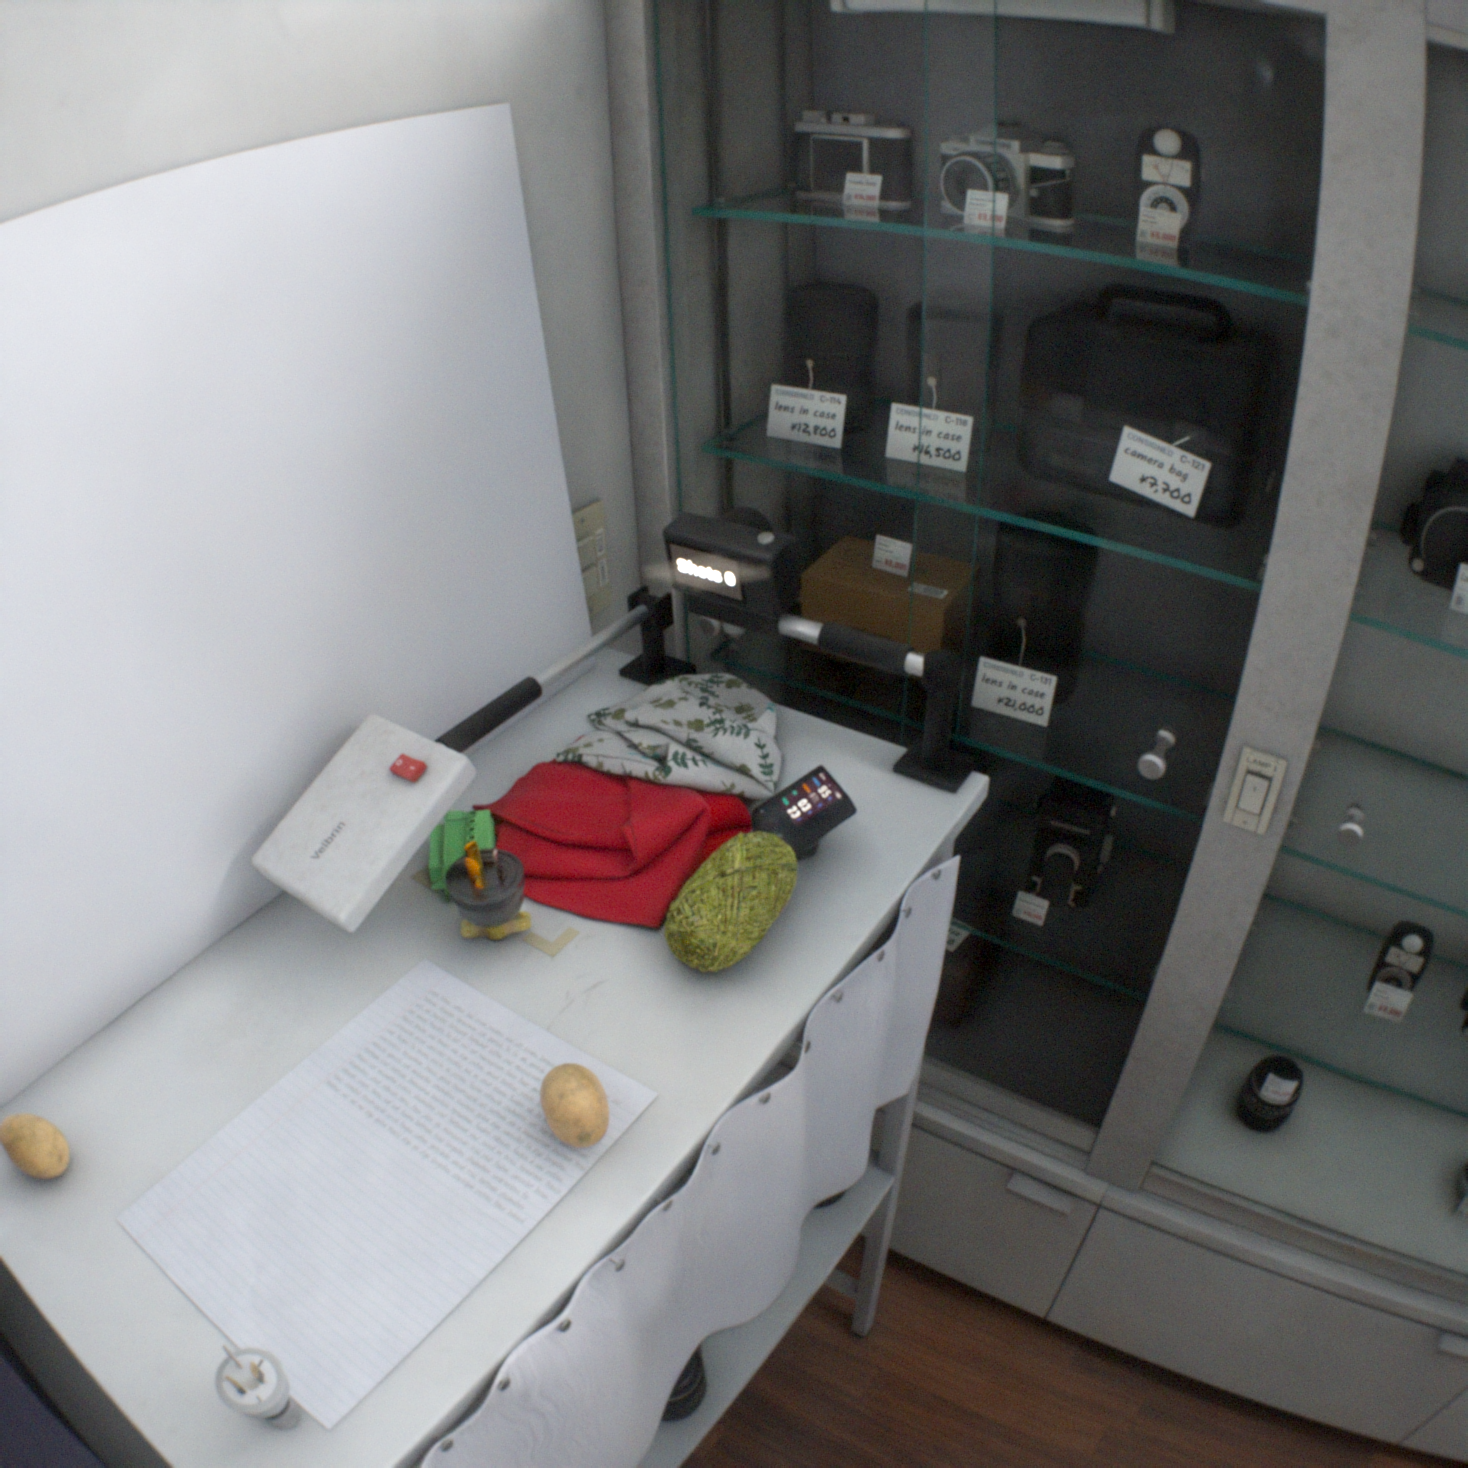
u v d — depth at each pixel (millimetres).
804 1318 1557
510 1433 562
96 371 605
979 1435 1359
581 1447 627
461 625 938
